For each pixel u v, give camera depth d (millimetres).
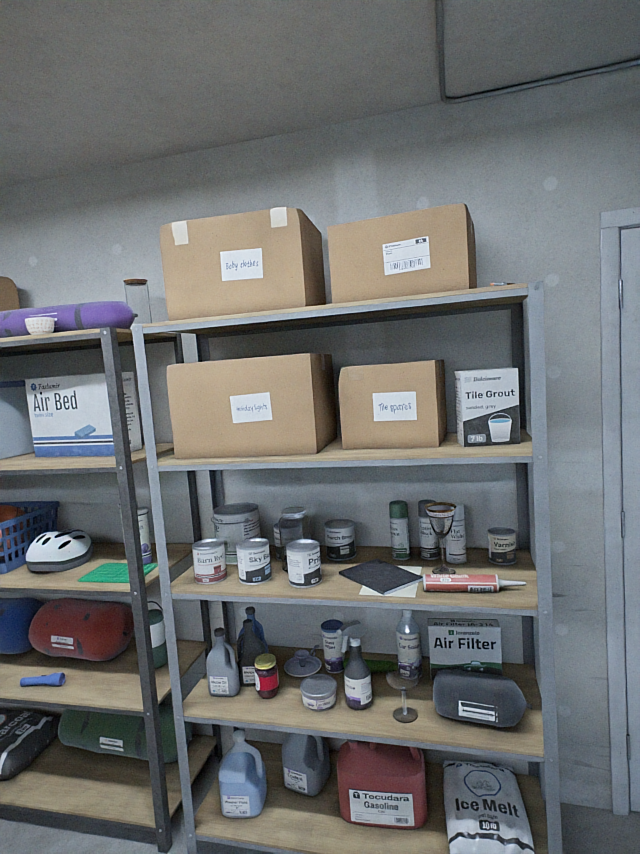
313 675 1871
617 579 1835
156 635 2105
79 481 2366
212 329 1924
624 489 1807
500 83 1714
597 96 1687
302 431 1642
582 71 1673
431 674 1889
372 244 1553
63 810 2009
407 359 1935
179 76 1533
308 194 1951
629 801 1933
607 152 1698
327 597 1632
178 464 1706
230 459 1668
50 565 2008
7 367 2386
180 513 2257
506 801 1774
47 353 2324
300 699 1841
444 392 1814
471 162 1800
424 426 1600
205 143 1980
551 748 1513
